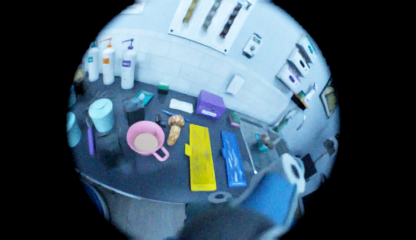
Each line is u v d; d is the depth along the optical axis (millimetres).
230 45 483
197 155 416
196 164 374
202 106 565
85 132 240
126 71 426
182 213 857
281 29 372
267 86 676
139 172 277
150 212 733
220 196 91
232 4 304
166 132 432
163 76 602
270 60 542
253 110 836
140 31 379
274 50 488
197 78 632
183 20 347
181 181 318
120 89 479
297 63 476
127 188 223
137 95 473
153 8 298
